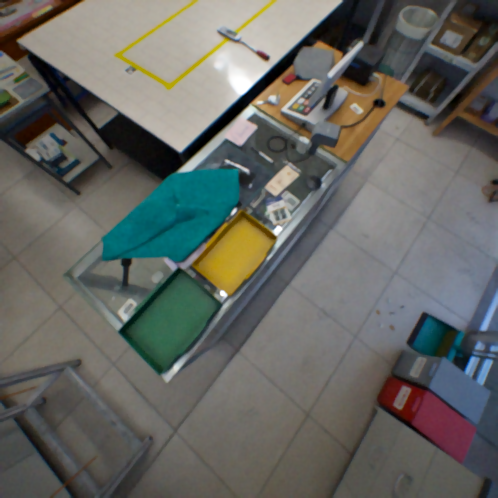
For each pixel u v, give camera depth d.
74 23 1.365
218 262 0.844
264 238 0.876
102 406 1.358
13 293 1.706
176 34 1.336
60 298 1.695
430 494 0.878
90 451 1.398
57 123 2.026
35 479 1.208
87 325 1.634
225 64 1.255
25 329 1.624
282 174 0.975
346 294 1.714
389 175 2.061
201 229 0.875
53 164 1.790
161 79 1.214
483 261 1.803
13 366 1.547
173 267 0.841
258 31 1.349
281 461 1.386
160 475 1.362
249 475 1.364
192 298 0.801
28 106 1.397
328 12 1.412
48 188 2.001
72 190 1.909
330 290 1.723
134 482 1.351
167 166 1.809
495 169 2.088
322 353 1.582
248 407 1.476
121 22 1.370
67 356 1.568
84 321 1.643
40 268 1.768
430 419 1.162
